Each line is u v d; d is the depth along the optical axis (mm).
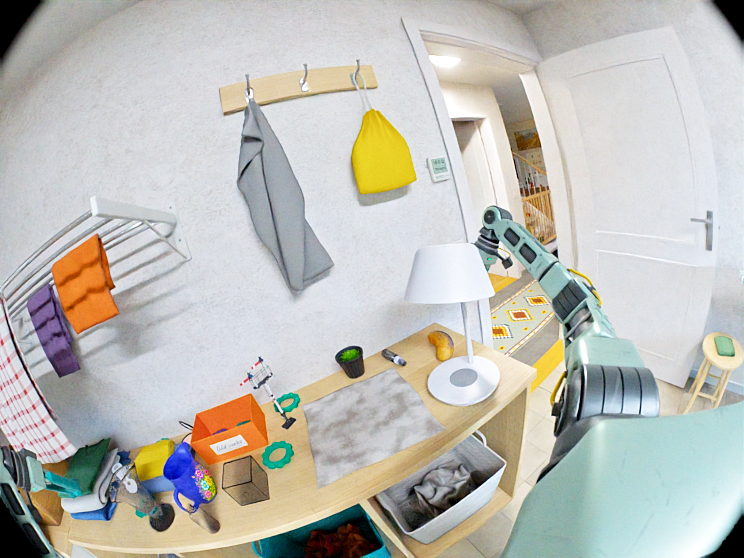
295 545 765
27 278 189
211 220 632
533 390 1474
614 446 88
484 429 883
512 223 587
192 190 594
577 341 259
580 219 1350
